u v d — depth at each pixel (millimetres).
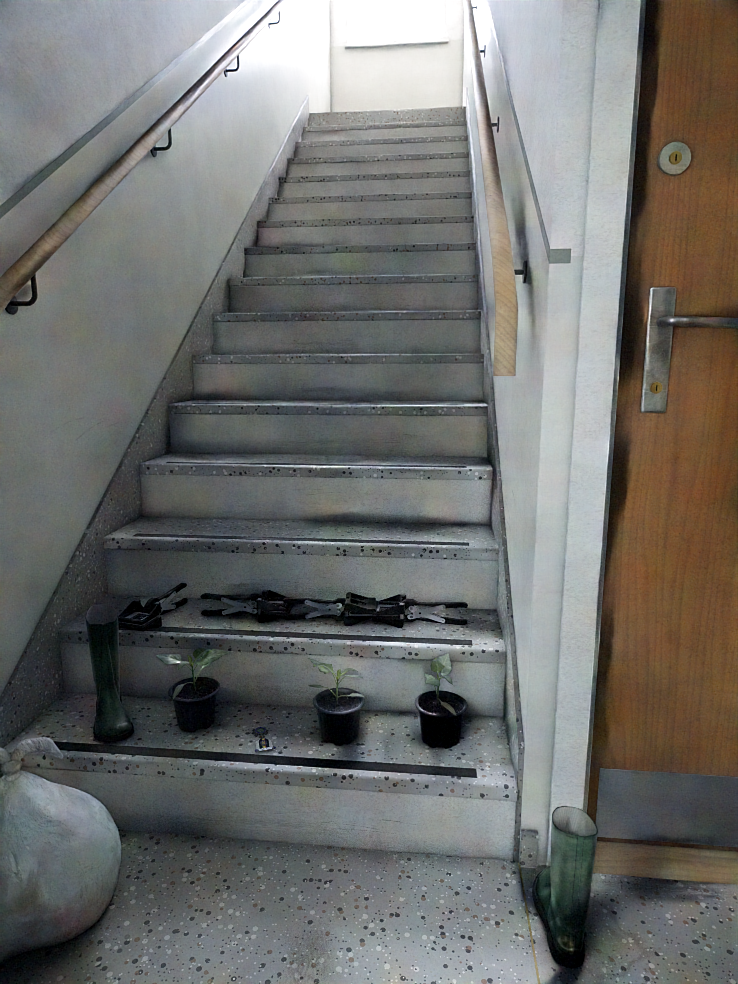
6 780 1154
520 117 1563
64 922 1123
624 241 1104
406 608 1692
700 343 1161
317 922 1209
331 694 1528
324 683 1612
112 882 1194
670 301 1147
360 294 2933
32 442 1561
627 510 1232
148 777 1416
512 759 1393
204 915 1225
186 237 2494
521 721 1342
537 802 1320
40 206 1575
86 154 1776
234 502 2094
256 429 2306
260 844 1404
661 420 1194
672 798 1333
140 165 2098
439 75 5585
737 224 1118
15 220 1482
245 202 3249
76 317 1742
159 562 1881
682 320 1102
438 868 1337
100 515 1864
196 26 2555
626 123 1056
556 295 1130
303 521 2064
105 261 1888
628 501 1229
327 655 1593
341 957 1138
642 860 1330
